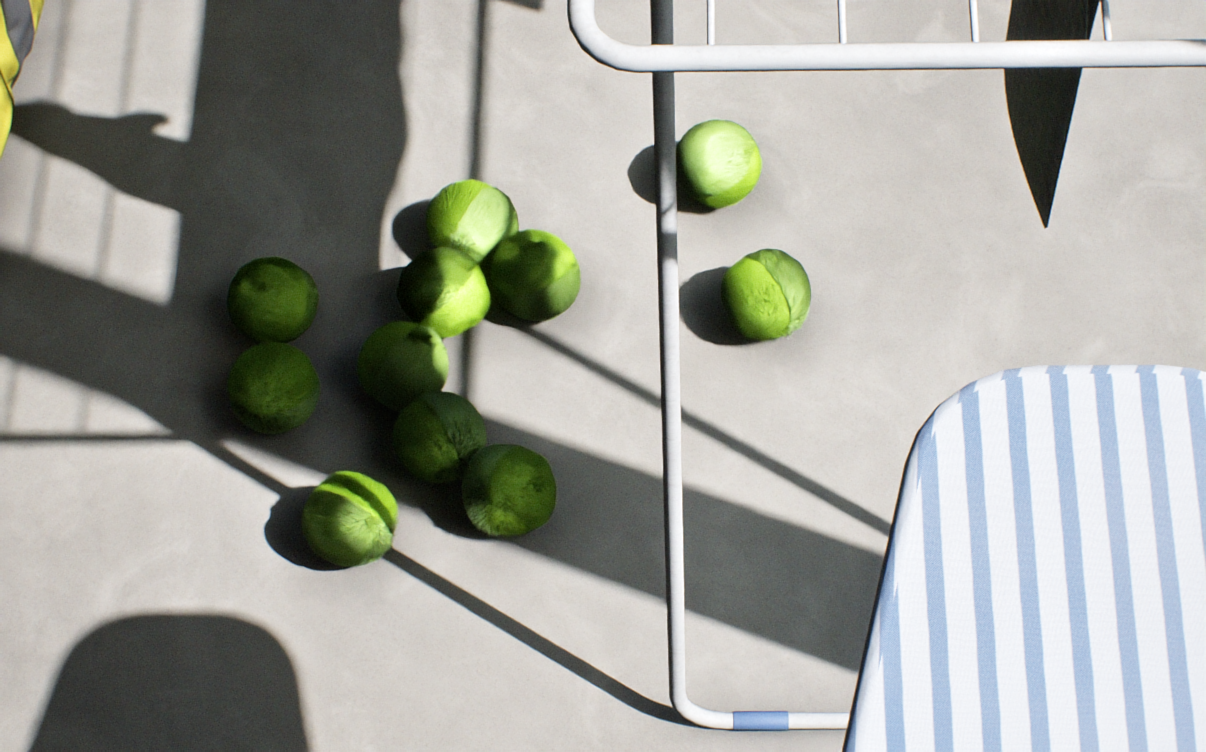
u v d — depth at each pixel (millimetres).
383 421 2250
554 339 2286
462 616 2155
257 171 2387
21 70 2453
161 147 2404
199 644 2150
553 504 2166
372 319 2303
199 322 2307
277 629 2155
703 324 2289
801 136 2387
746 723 2085
